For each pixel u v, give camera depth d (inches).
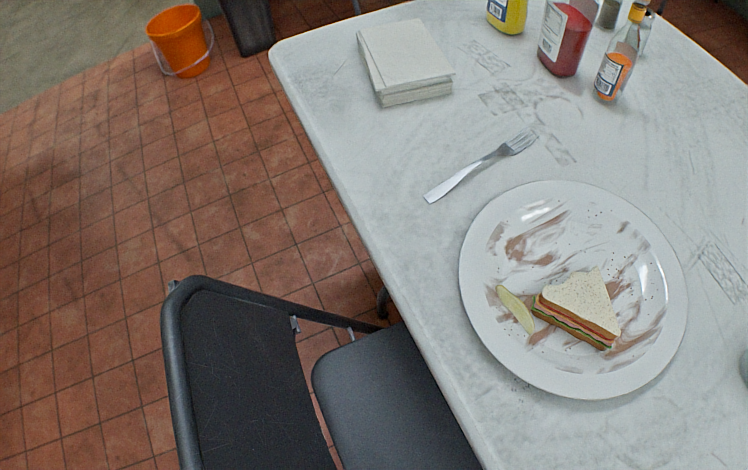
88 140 68.84
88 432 42.66
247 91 71.26
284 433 18.96
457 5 30.12
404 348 29.13
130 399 44.75
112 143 67.65
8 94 81.74
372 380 28.11
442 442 25.68
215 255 54.32
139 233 57.05
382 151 22.61
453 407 16.04
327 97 25.20
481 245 18.39
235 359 19.21
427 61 24.31
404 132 23.24
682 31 76.46
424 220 20.20
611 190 20.46
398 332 29.72
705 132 22.31
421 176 21.57
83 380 46.04
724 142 21.84
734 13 81.58
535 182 19.90
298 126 65.55
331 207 57.04
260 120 66.99
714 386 14.96
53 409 44.09
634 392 15.30
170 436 42.48
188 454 13.82
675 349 15.18
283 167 61.32
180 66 72.17
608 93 22.86
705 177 20.56
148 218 58.33
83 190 62.46
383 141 22.99
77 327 49.85
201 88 73.03
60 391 45.31
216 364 18.00
